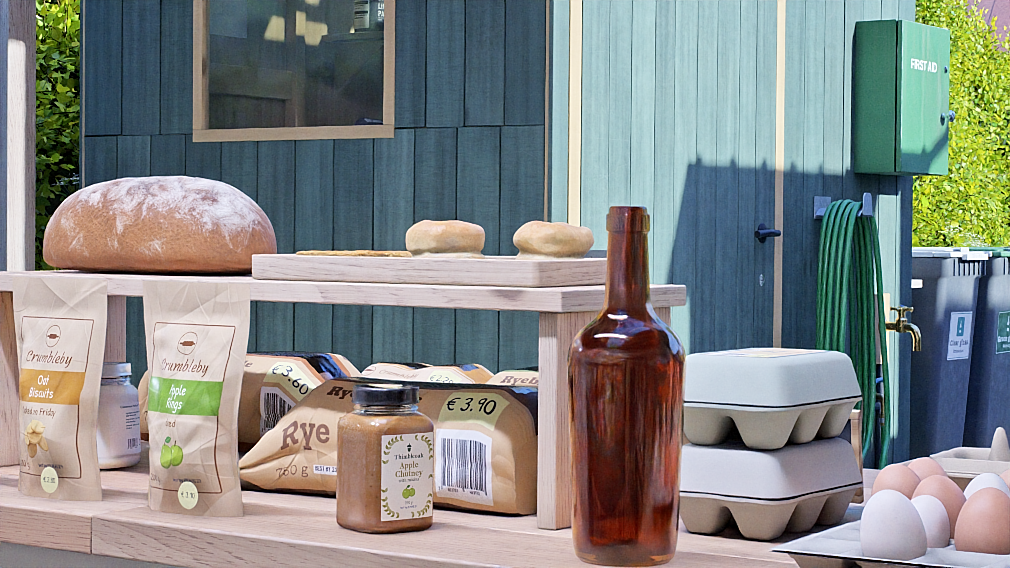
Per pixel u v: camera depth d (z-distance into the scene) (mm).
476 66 4413
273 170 4750
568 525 1588
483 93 4403
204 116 4882
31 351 1748
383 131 4557
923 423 8323
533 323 4336
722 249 4937
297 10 5725
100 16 5071
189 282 1658
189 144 4903
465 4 4433
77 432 1714
